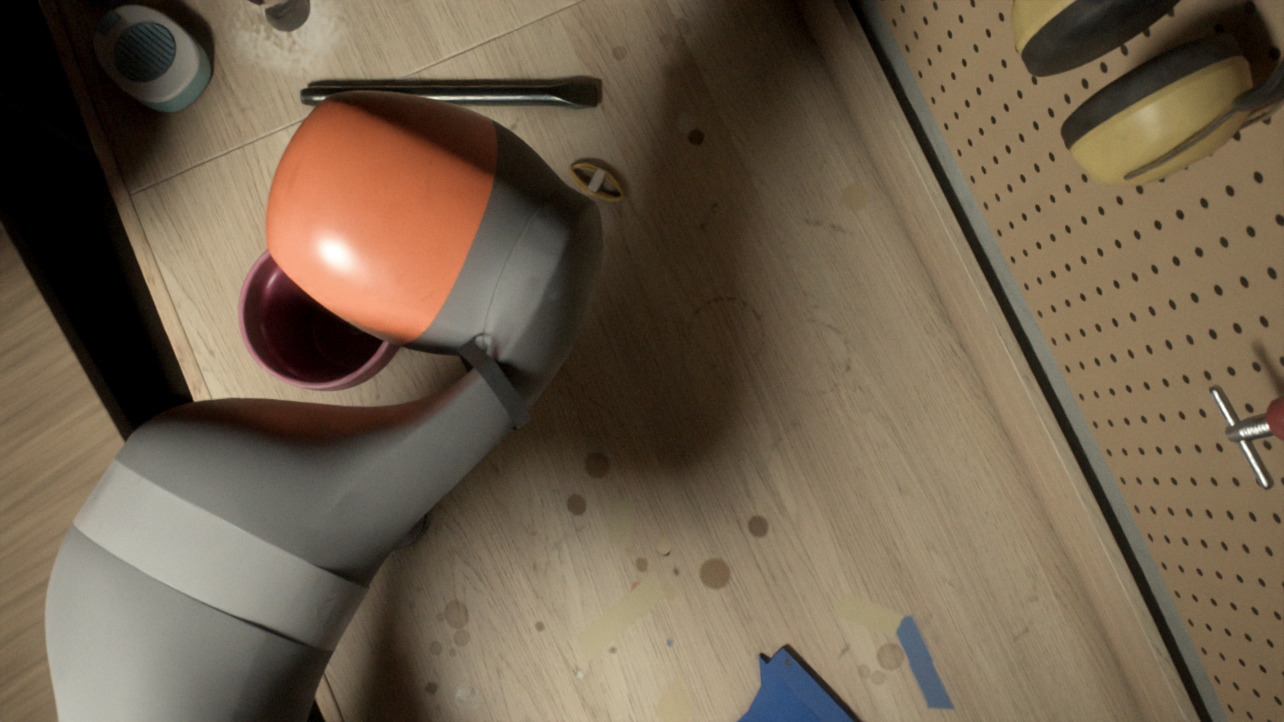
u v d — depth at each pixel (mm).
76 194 1891
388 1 989
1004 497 939
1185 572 734
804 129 976
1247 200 505
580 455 943
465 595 929
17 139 1902
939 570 932
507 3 989
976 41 698
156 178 970
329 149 439
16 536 1032
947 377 951
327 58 983
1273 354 536
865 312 957
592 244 490
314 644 438
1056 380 862
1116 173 465
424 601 929
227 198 968
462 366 952
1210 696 830
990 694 920
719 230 966
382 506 444
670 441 944
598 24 987
